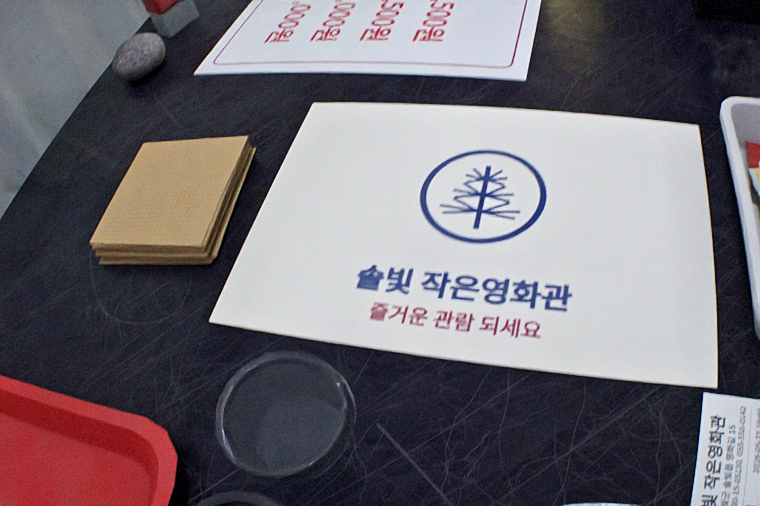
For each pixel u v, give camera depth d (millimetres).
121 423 310
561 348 310
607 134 394
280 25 562
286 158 439
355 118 451
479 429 294
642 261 330
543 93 432
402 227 379
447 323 333
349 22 539
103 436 318
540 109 422
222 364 345
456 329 329
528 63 454
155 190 421
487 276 346
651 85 418
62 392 354
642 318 309
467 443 290
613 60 442
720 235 329
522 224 363
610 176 372
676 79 417
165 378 347
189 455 314
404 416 306
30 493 310
